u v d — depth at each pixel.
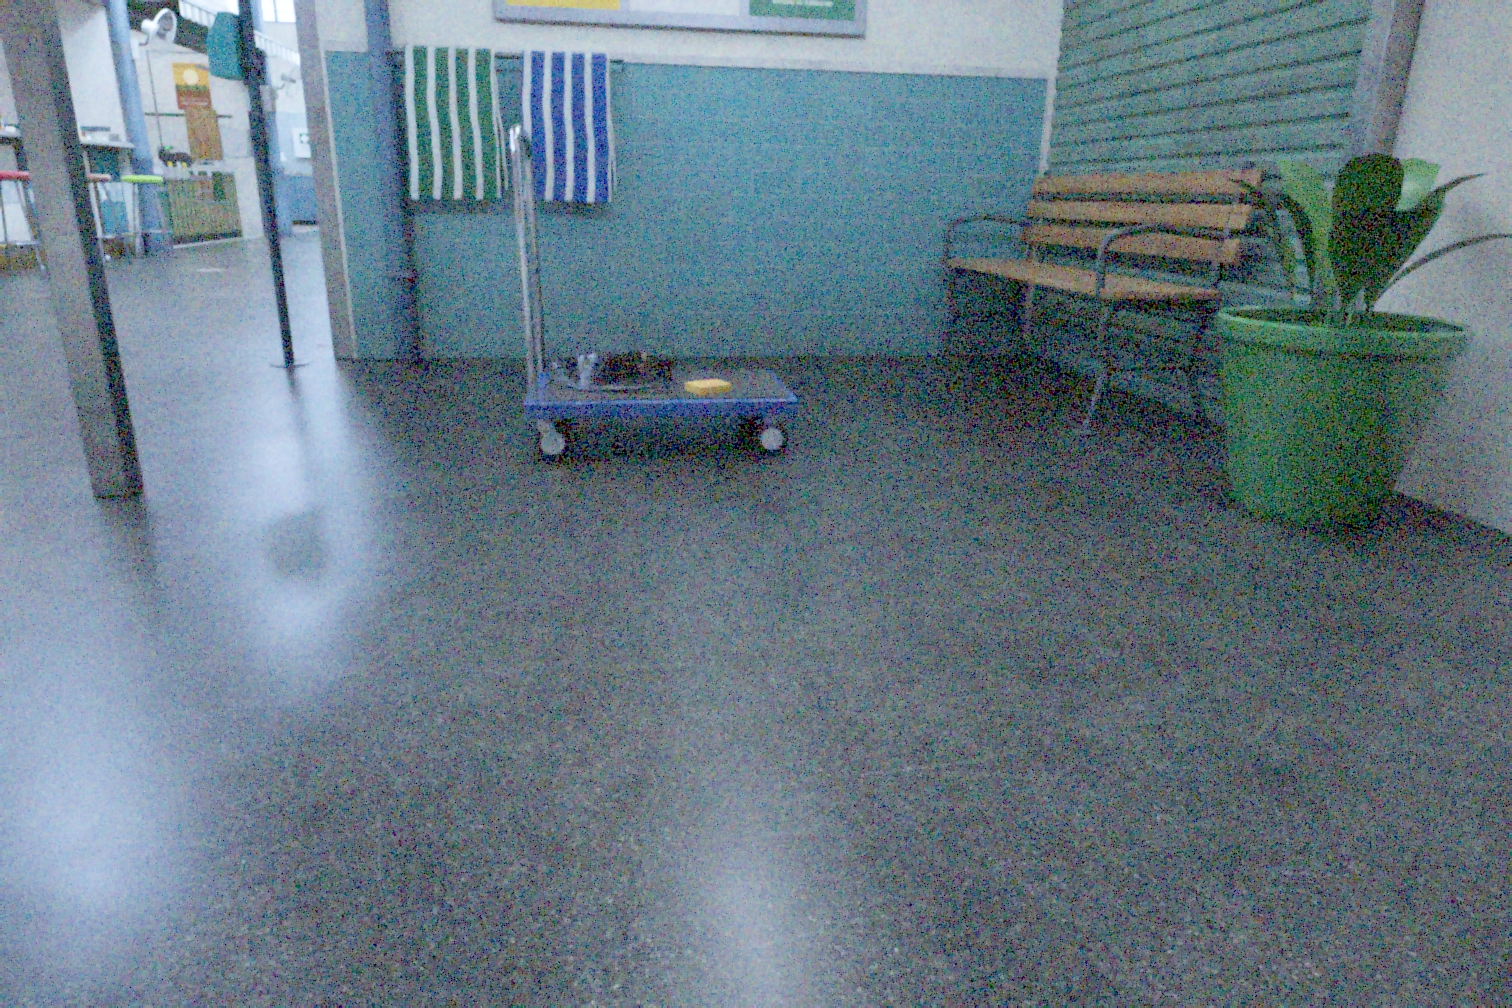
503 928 0.945
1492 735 1.326
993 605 1.719
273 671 1.437
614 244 4.072
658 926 0.952
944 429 3.024
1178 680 1.462
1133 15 3.532
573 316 4.137
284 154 17.761
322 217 3.881
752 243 4.158
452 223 3.951
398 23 3.714
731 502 2.267
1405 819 1.140
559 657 1.497
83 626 1.571
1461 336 1.954
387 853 1.049
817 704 1.373
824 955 0.919
